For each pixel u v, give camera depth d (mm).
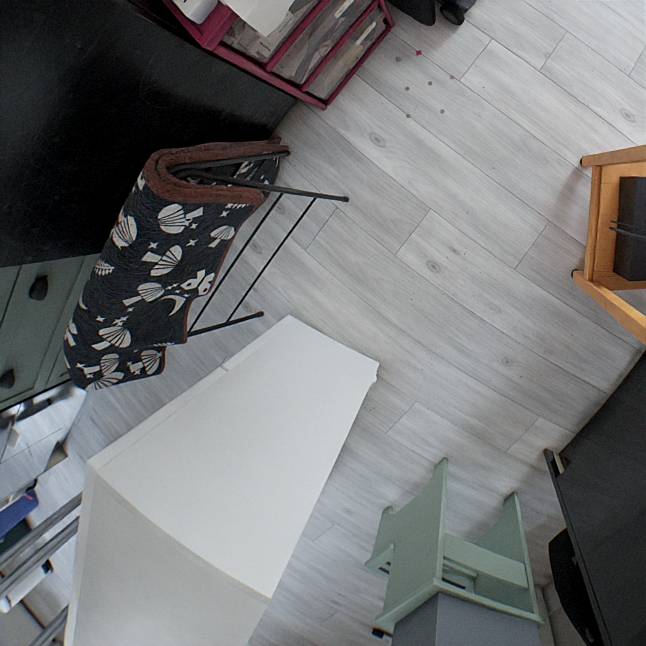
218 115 731
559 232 1016
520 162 1065
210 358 899
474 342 940
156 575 164
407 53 1144
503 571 461
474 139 1081
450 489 801
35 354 484
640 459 550
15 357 417
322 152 1072
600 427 796
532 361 922
